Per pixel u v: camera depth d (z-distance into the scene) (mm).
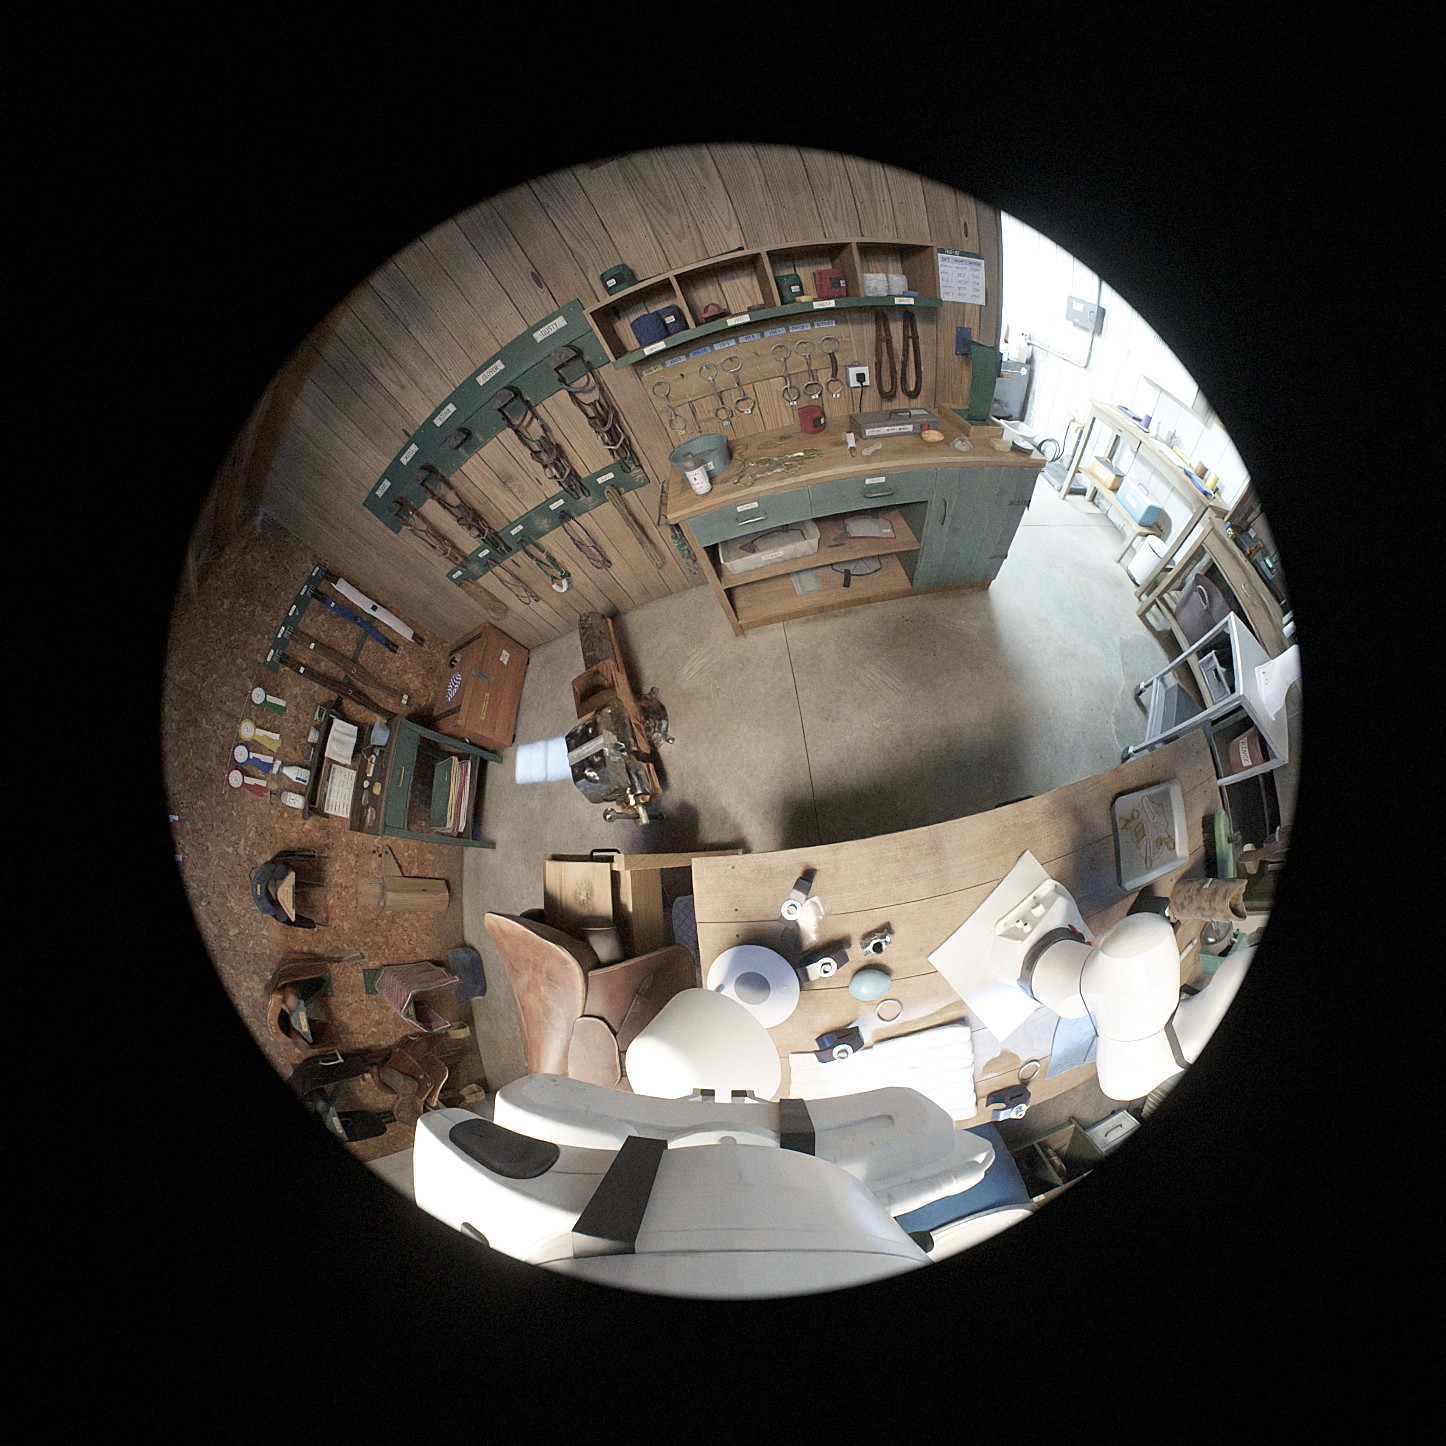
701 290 547
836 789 1387
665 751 1700
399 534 1140
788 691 1614
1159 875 285
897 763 1342
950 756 1274
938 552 1228
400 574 1380
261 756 609
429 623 1854
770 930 574
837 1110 84
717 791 1544
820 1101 95
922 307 515
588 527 1511
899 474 896
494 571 1622
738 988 531
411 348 377
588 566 1762
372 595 1402
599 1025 458
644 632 2047
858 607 1660
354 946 880
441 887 1580
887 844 569
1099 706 1058
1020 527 1510
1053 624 1269
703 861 662
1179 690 648
